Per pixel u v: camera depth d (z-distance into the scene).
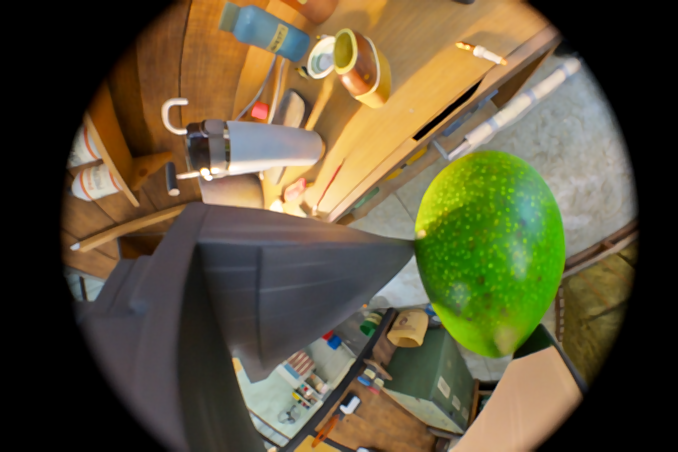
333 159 0.296
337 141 0.273
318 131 0.290
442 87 0.135
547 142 0.358
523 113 0.145
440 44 0.101
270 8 0.120
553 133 0.312
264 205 0.594
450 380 0.802
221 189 0.408
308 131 0.251
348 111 0.233
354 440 0.532
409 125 0.187
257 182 0.536
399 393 0.761
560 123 0.259
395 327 1.267
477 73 0.098
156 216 0.388
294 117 0.283
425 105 0.161
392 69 0.158
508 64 0.067
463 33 0.075
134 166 0.184
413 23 0.098
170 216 0.455
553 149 0.346
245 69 0.250
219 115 0.340
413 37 0.113
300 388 1.980
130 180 0.172
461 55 0.096
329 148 0.291
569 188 0.337
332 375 2.487
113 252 0.246
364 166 0.261
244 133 0.154
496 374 0.889
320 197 0.350
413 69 0.142
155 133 0.204
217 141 0.128
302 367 2.086
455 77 0.118
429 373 0.789
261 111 0.340
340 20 0.141
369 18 0.120
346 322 2.350
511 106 0.122
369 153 0.245
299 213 0.416
